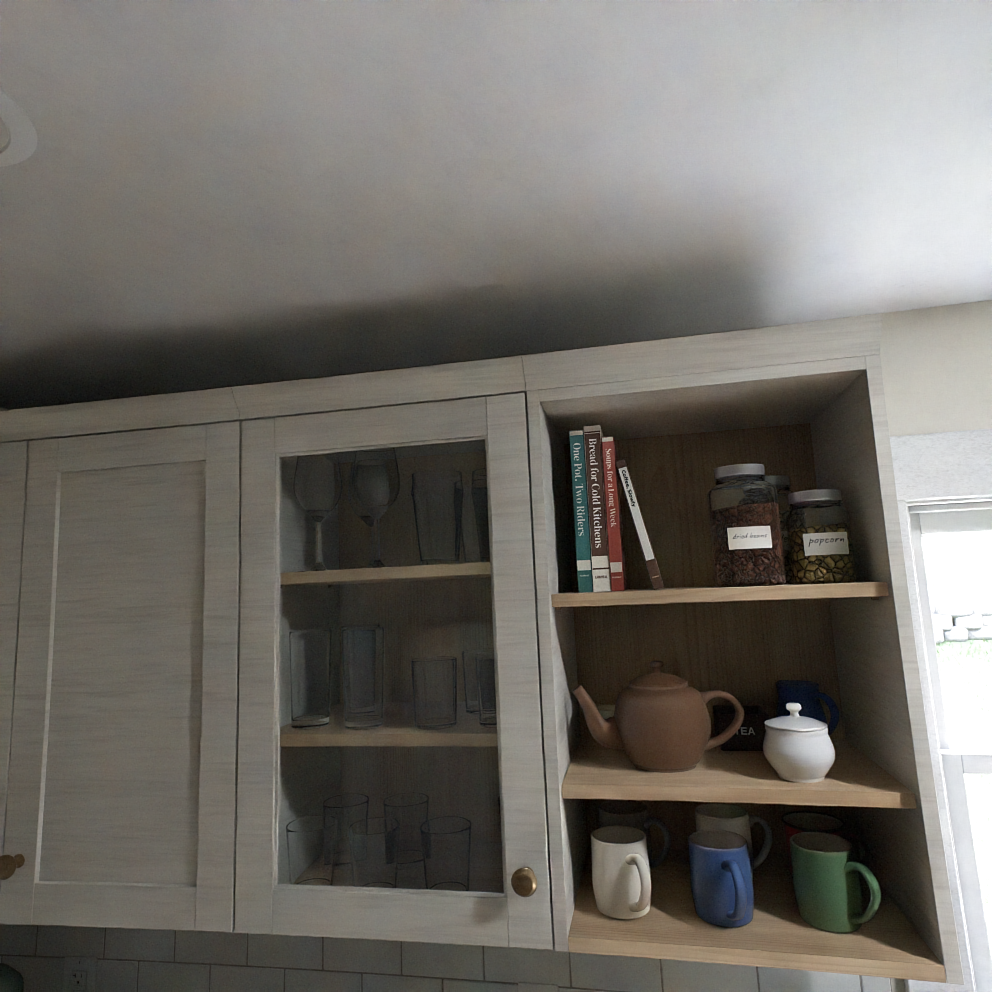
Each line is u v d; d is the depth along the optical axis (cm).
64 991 138.2
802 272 105.4
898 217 90.8
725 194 83.2
